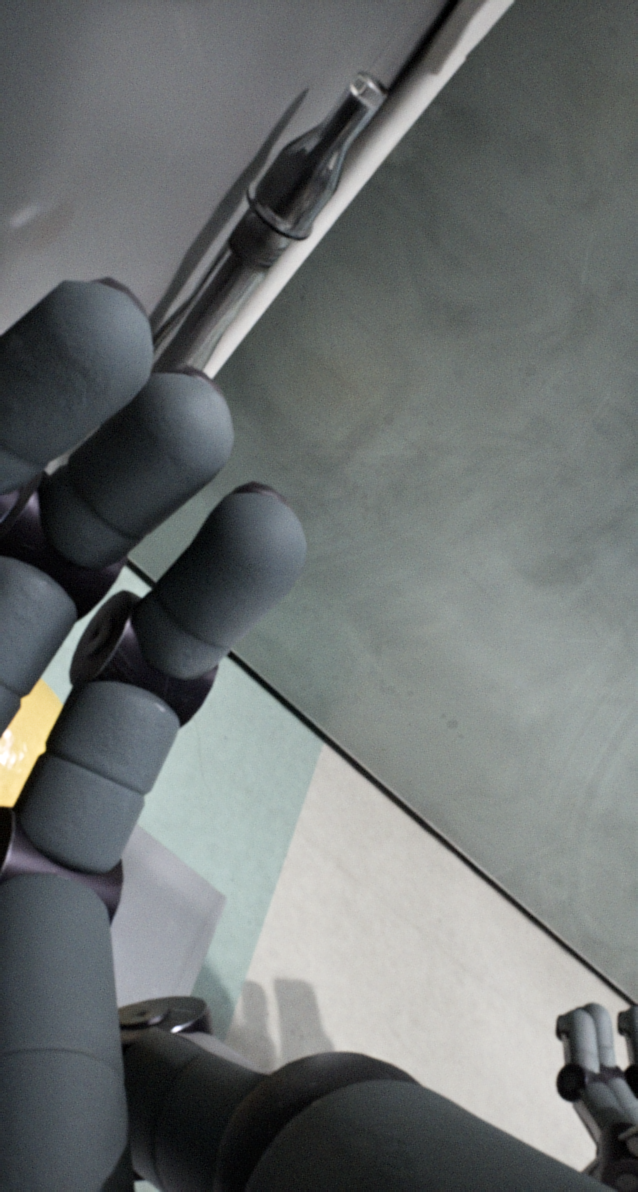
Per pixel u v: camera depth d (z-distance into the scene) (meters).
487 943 0.536
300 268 0.441
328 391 0.464
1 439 0.082
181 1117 0.078
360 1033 0.408
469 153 0.402
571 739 0.522
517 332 0.432
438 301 0.434
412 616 0.509
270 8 0.100
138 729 0.101
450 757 0.544
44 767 0.099
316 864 0.473
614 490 0.455
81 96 0.080
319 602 0.518
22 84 0.070
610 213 0.401
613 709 0.508
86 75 0.078
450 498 0.475
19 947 0.084
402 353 0.448
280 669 0.542
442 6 0.167
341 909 0.462
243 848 0.441
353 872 0.491
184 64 0.093
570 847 0.555
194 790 0.445
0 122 0.072
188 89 0.100
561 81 0.381
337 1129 0.058
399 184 0.414
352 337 0.450
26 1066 0.073
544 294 0.422
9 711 0.098
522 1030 0.499
